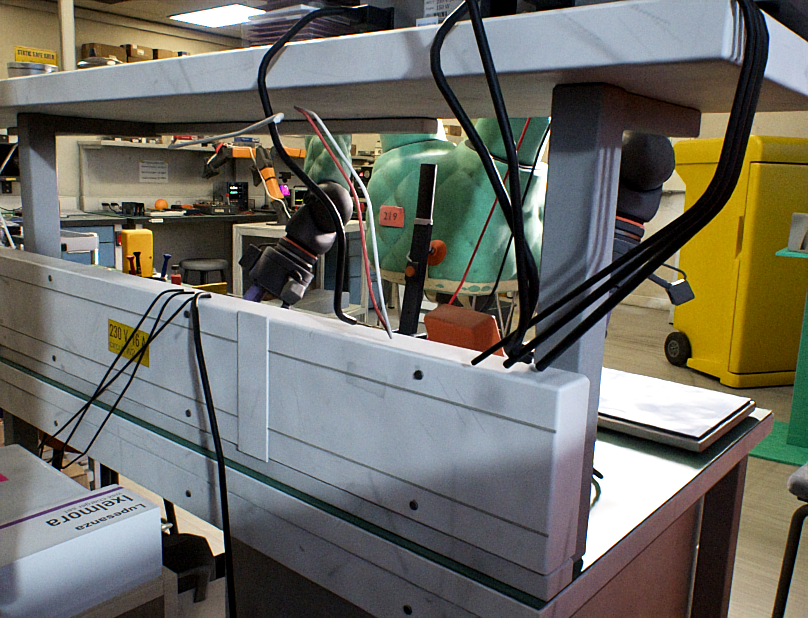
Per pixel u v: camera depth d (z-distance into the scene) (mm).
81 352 919
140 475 854
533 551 512
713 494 983
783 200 3692
